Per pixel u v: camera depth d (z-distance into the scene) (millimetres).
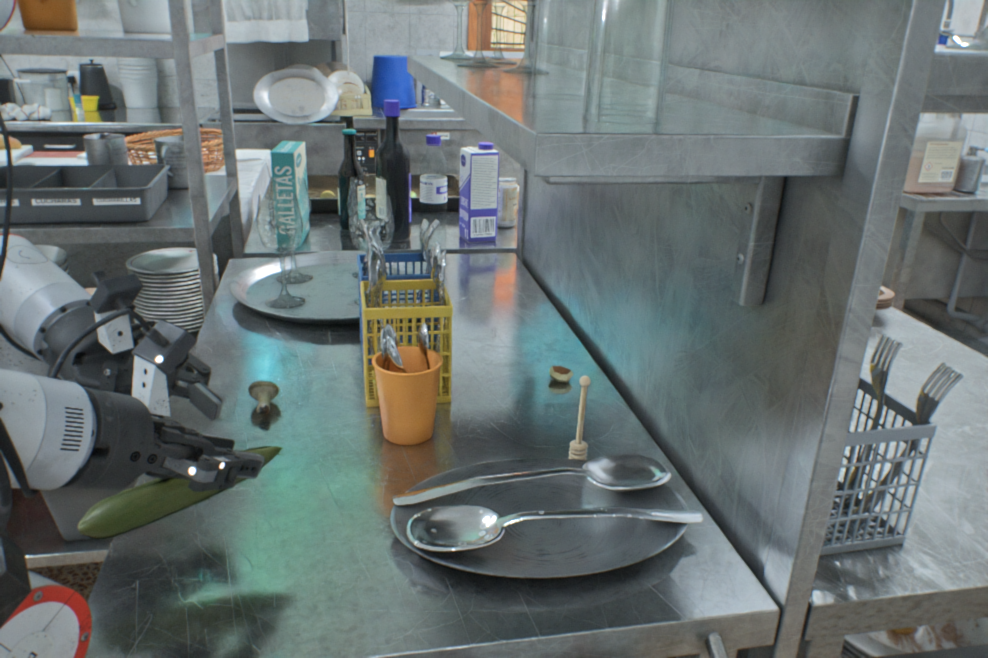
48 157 2596
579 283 1272
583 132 546
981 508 848
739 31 738
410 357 956
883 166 545
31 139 3621
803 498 654
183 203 1719
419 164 4002
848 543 765
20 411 515
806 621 705
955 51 586
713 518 832
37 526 1841
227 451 673
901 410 773
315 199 1940
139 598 674
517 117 614
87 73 4049
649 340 988
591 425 990
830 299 606
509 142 619
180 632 639
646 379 1003
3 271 793
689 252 863
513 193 1868
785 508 681
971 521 825
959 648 944
